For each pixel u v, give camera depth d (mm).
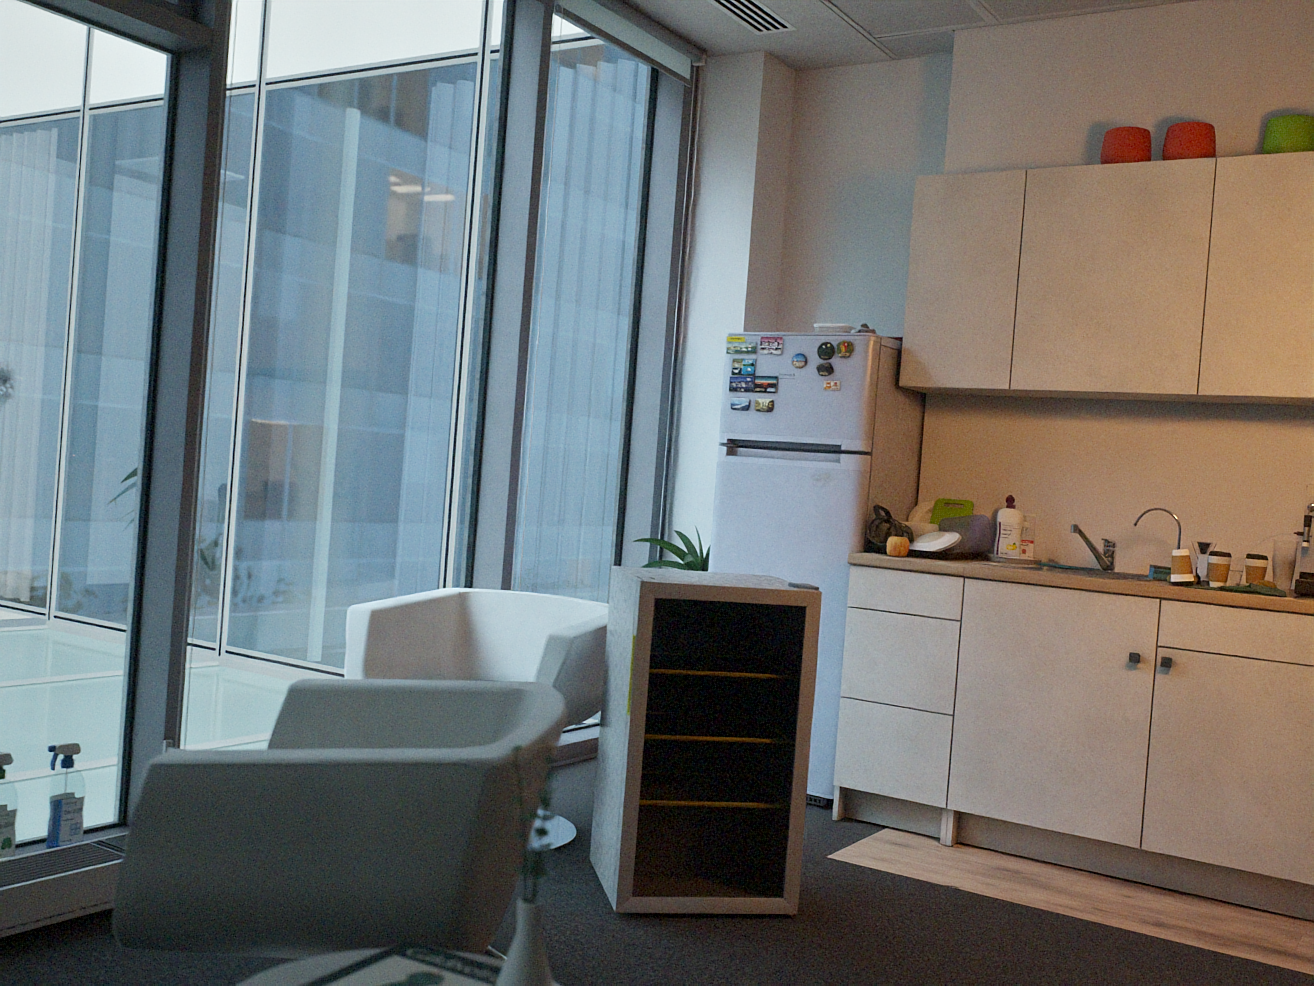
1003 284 4443
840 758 4389
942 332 4554
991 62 4807
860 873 3841
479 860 1935
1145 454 4477
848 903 3555
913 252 4620
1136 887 3912
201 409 3470
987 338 4467
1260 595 3730
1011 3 4583
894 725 4290
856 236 5338
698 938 3197
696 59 5279
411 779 1883
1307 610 3638
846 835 4252
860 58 5279
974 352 4490
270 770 1872
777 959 3095
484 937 2079
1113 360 4241
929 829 4299
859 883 3743
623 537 5436
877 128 5302
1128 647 3901
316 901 1922
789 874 3379
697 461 5386
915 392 4840
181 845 1898
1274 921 3681
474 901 1962
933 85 5179
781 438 4666
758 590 3340
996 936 3377
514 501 4608
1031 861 4109
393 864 1913
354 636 3904
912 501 4892
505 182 4621
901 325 5222
